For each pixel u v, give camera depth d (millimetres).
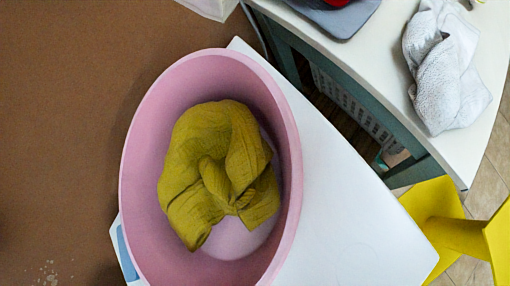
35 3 196
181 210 343
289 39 491
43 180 347
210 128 358
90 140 407
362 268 275
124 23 336
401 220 263
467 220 466
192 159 371
